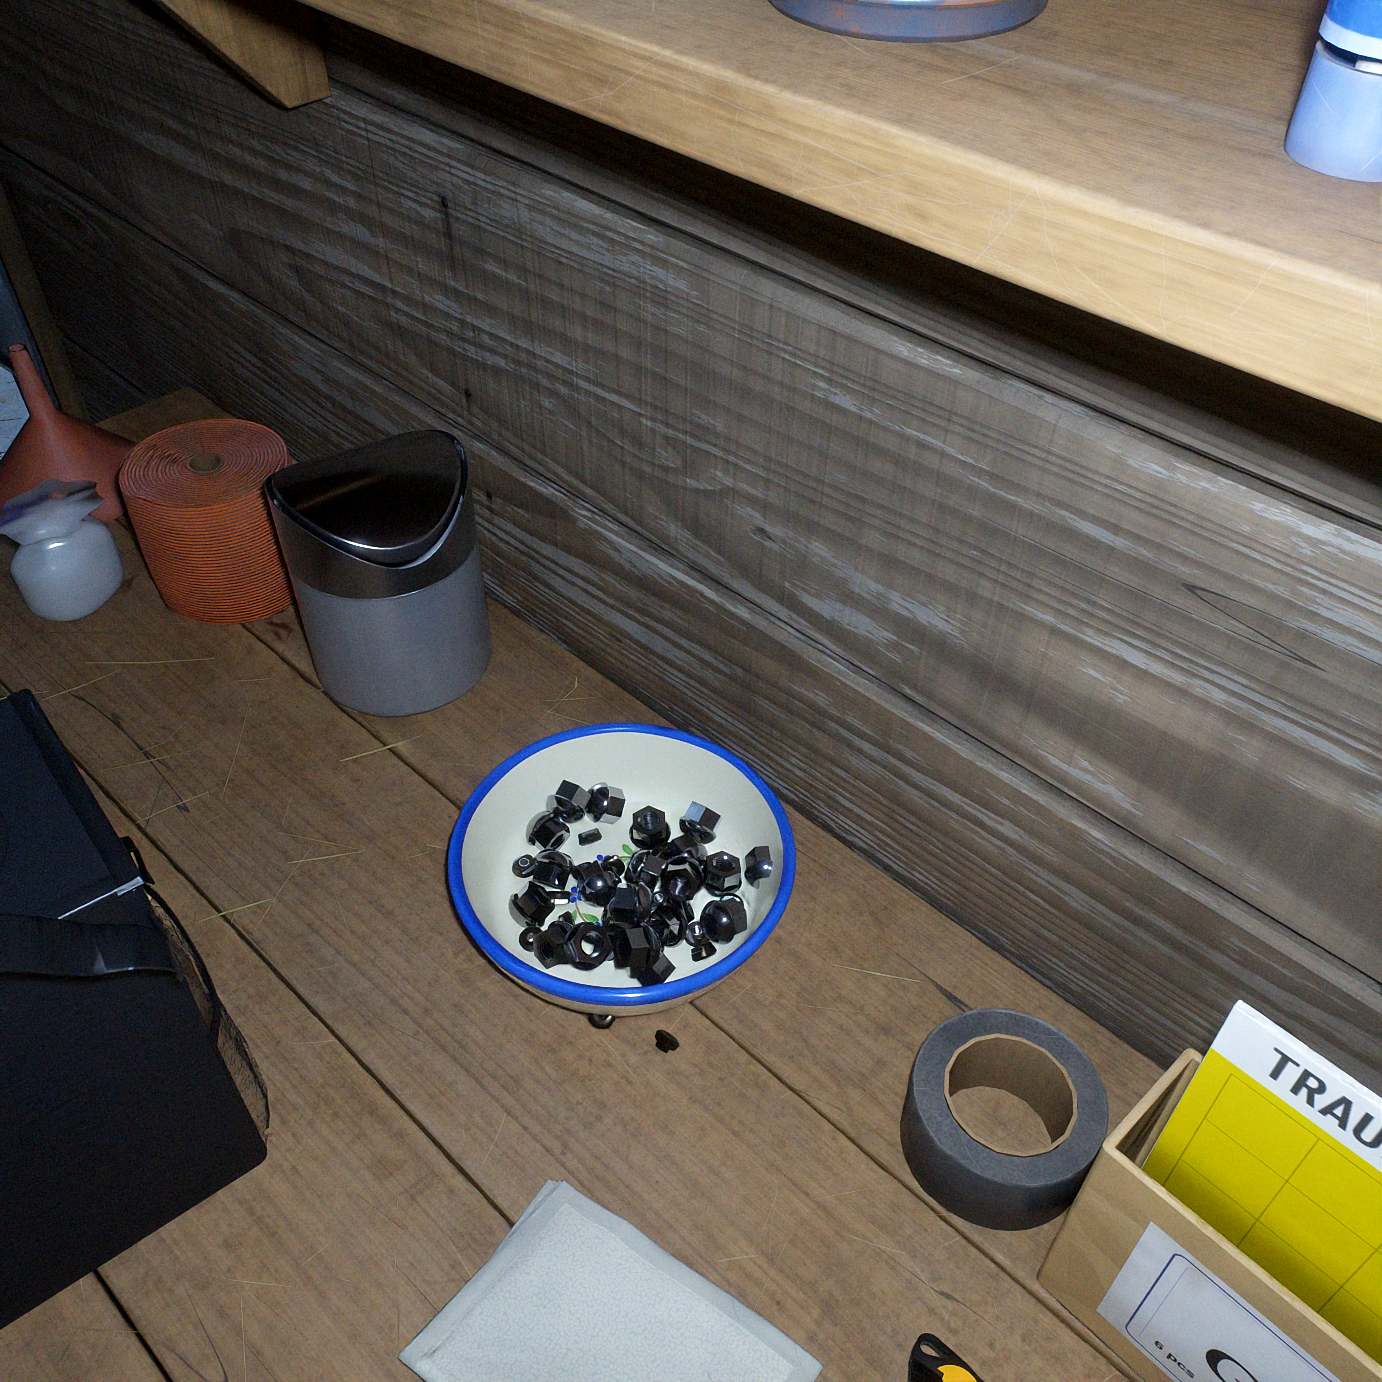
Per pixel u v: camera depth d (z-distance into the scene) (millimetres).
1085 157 278
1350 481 431
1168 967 618
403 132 714
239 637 882
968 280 497
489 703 838
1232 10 351
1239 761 525
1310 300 243
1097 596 533
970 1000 679
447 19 378
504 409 786
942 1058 602
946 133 288
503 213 687
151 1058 516
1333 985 550
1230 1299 469
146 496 833
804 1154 616
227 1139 580
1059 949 670
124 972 479
